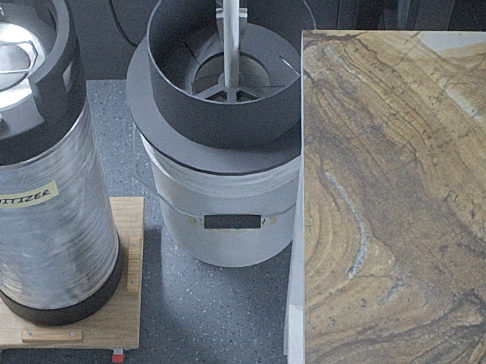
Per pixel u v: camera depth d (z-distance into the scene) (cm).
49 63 123.5
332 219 100.5
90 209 152.7
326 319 95.6
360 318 95.5
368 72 108.3
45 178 137.9
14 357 183.5
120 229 185.0
